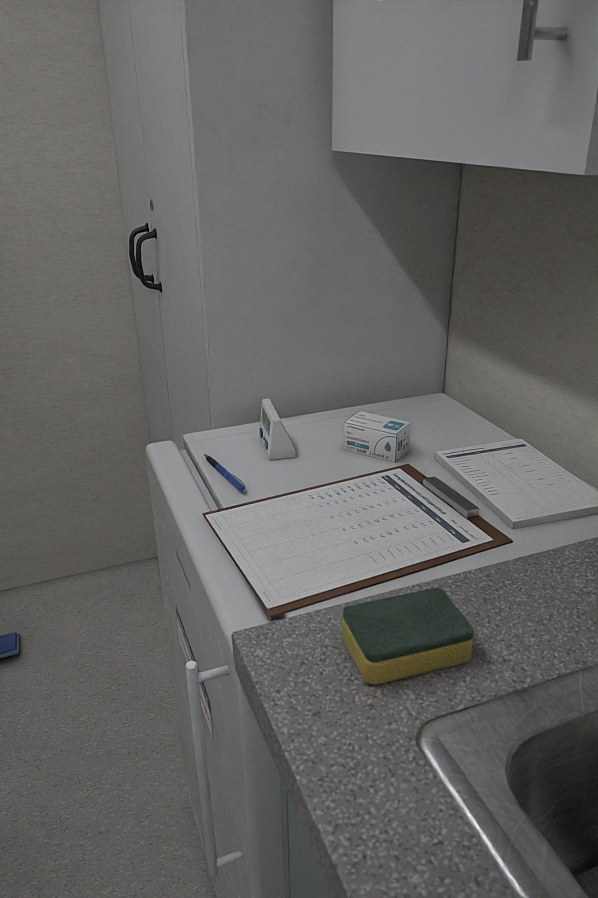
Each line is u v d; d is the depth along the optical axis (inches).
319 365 48.45
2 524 81.56
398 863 16.62
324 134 42.16
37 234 70.48
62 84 66.05
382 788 18.47
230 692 29.18
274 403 48.37
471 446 41.62
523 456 40.33
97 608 81.48
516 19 25.03
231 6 37.61
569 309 39.27
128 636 77.02
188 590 36.06
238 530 34.10
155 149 50.33
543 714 20.54
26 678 71.44
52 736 64.71
